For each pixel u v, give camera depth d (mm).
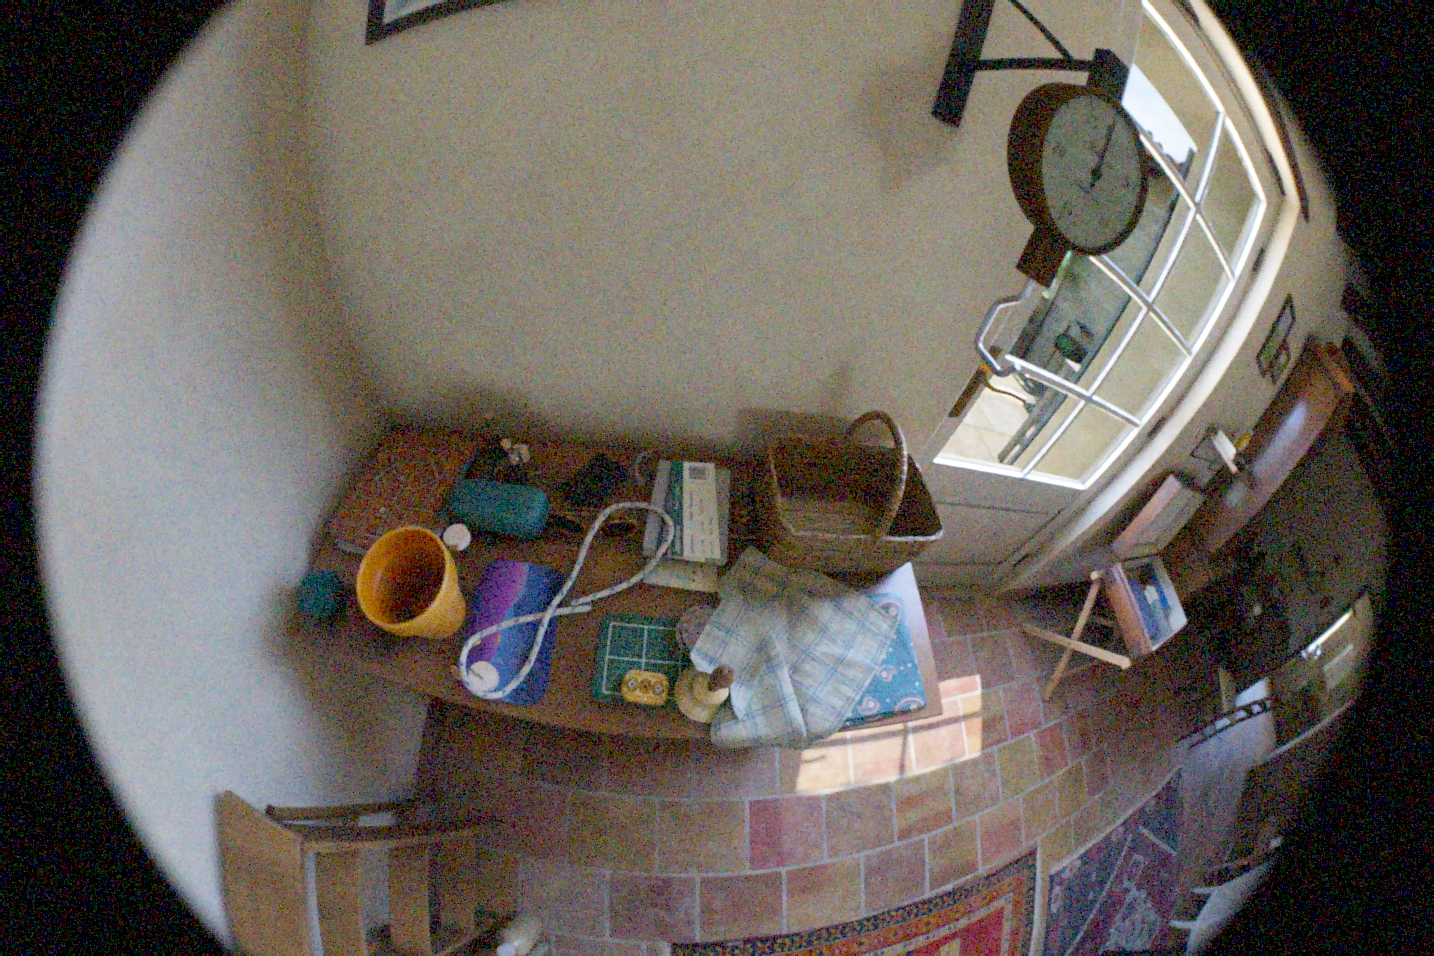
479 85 266
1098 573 1056
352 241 385
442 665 419
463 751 843
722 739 439
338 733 435
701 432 741
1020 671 1283
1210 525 831
